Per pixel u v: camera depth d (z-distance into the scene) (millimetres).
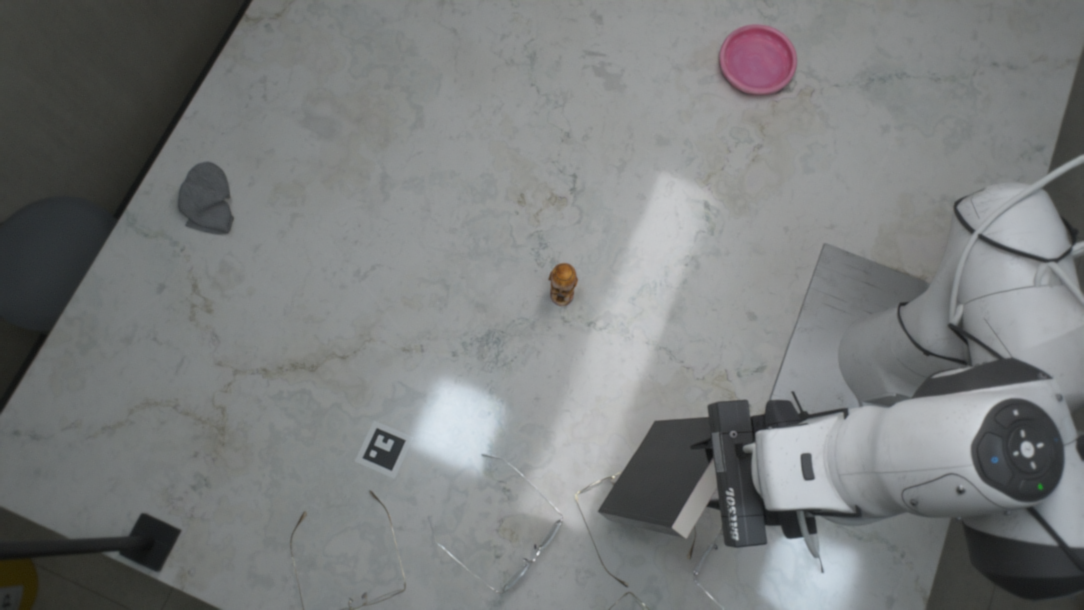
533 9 1316
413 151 1246
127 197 2022
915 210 1232
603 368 1160
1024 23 1322
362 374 1153
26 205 1647
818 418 654
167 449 1121
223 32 2131
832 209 1230
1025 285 789
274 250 1200
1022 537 584
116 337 1162
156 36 1892
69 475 1110
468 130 1257
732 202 1231
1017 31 1318
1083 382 765
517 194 1230
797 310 1187
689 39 1305
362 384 1149
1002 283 801
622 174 1241
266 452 1122
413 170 1238
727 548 1097
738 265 1204
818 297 1182
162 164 1234
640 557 1092
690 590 1082
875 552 1098
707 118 1268
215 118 1256
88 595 1857
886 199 1236
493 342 1168
